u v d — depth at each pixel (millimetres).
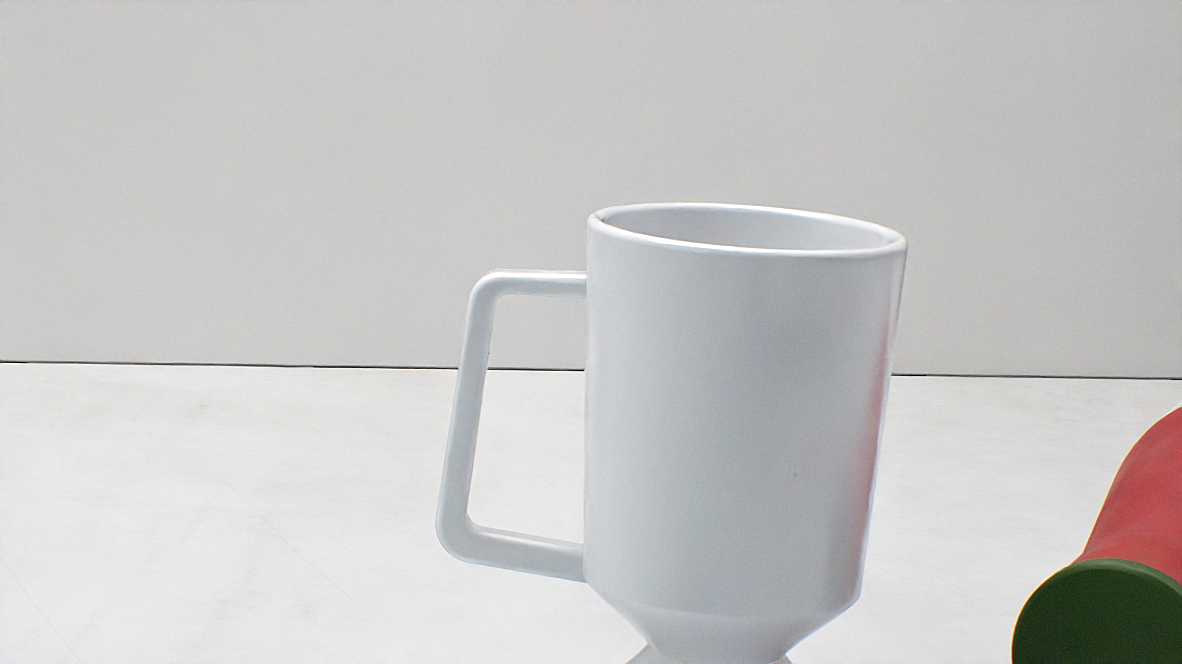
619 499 853
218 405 1255
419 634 962
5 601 967
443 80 1332
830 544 852
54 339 1312
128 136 1304
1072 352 1423
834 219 892
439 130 1335
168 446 1181
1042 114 1399
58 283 1308
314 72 1318
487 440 1225
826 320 834
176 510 1089
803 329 832
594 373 858
